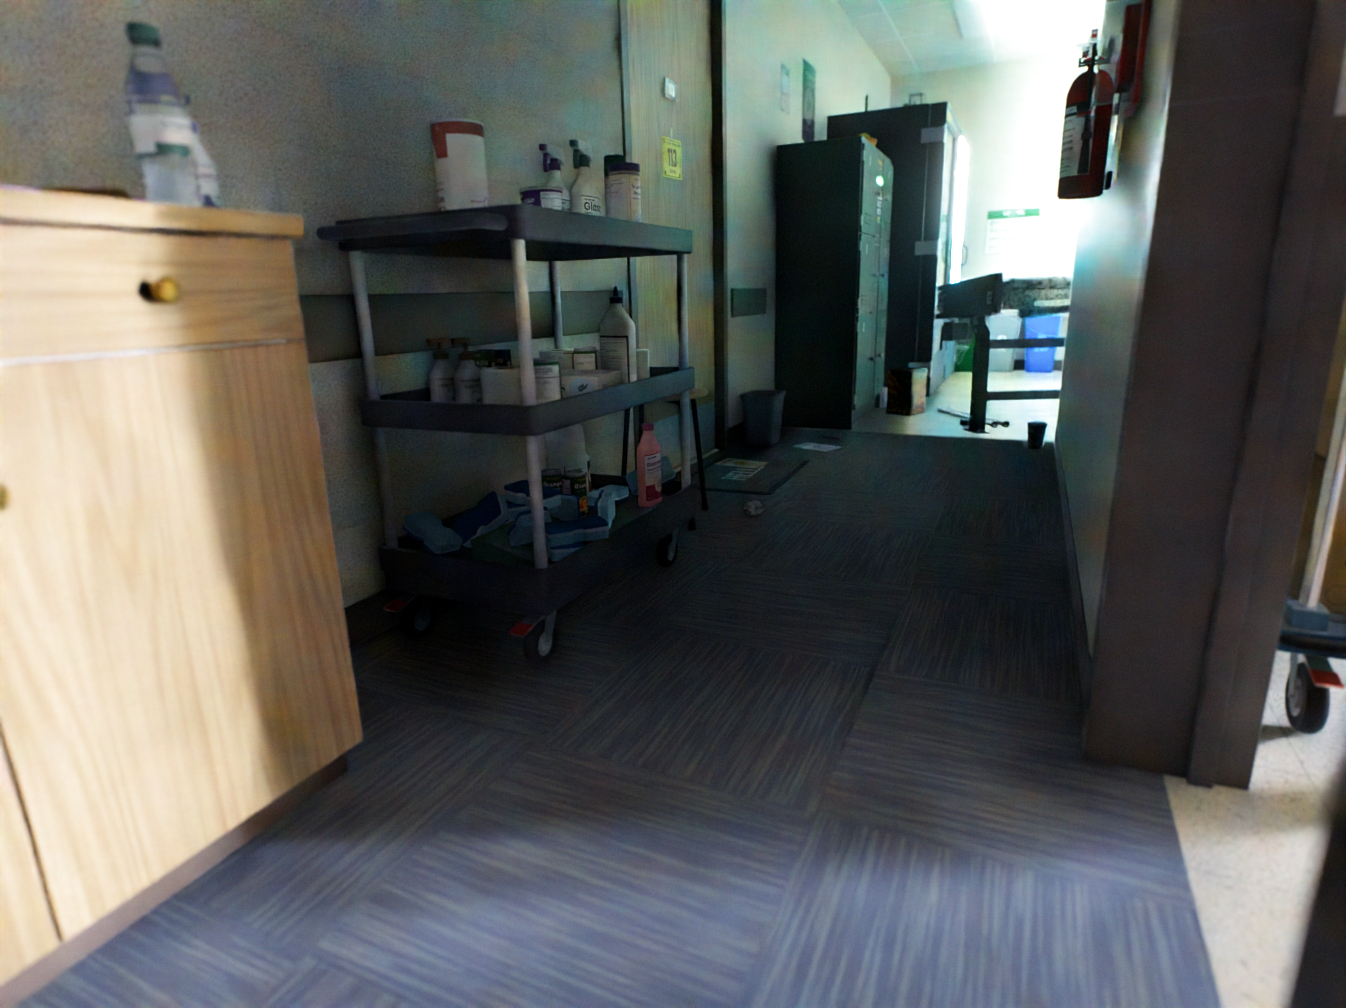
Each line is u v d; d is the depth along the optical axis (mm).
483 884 1035
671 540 2199
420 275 1861
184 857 991
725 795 1203
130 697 912
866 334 4371
